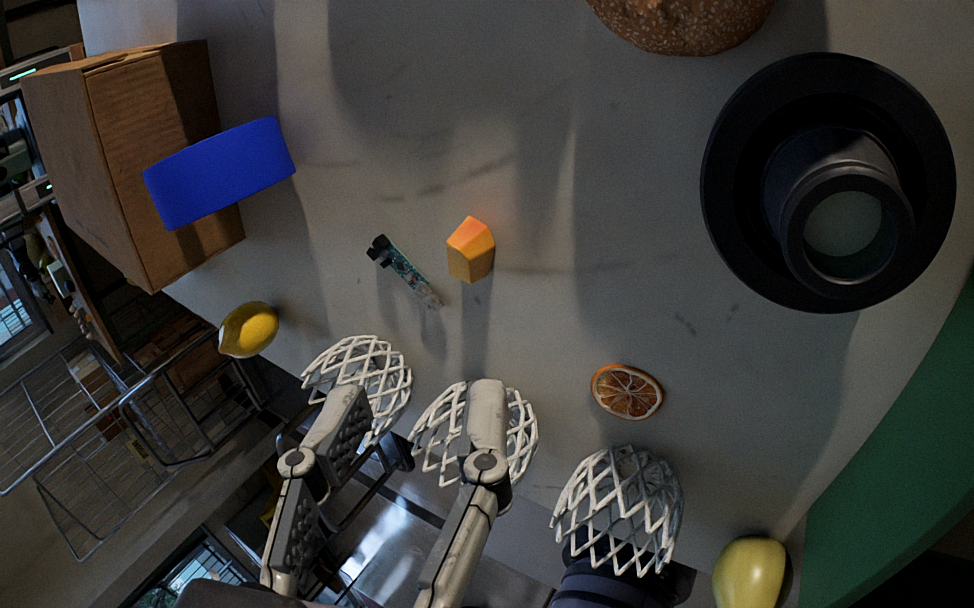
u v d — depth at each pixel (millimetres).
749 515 302
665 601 493
